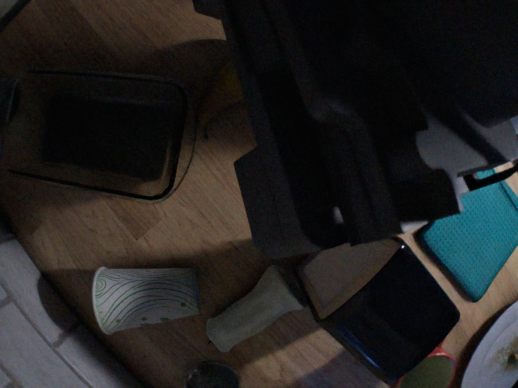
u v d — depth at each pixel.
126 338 0.367
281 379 0.373
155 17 0.349
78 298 0.364
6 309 0.264
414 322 0.216
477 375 0.370
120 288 0.301
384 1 0.050
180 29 0.351
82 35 0.348
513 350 0.376
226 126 0.357
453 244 0.359
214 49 0.353
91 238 0.360
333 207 0.052
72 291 0.363
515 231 0.361
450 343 0.377
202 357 0.370
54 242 0.360
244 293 0.367
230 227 0.363
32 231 0.358
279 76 0.054
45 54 0.348
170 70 0.353
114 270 0.324
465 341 0.377
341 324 0.217
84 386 0.282
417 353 0.217
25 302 0.297
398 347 0.217
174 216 0.361
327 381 0.375
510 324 0.373
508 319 0.363
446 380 0.286
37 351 0.263
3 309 0.261
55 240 0.360
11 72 0.348
